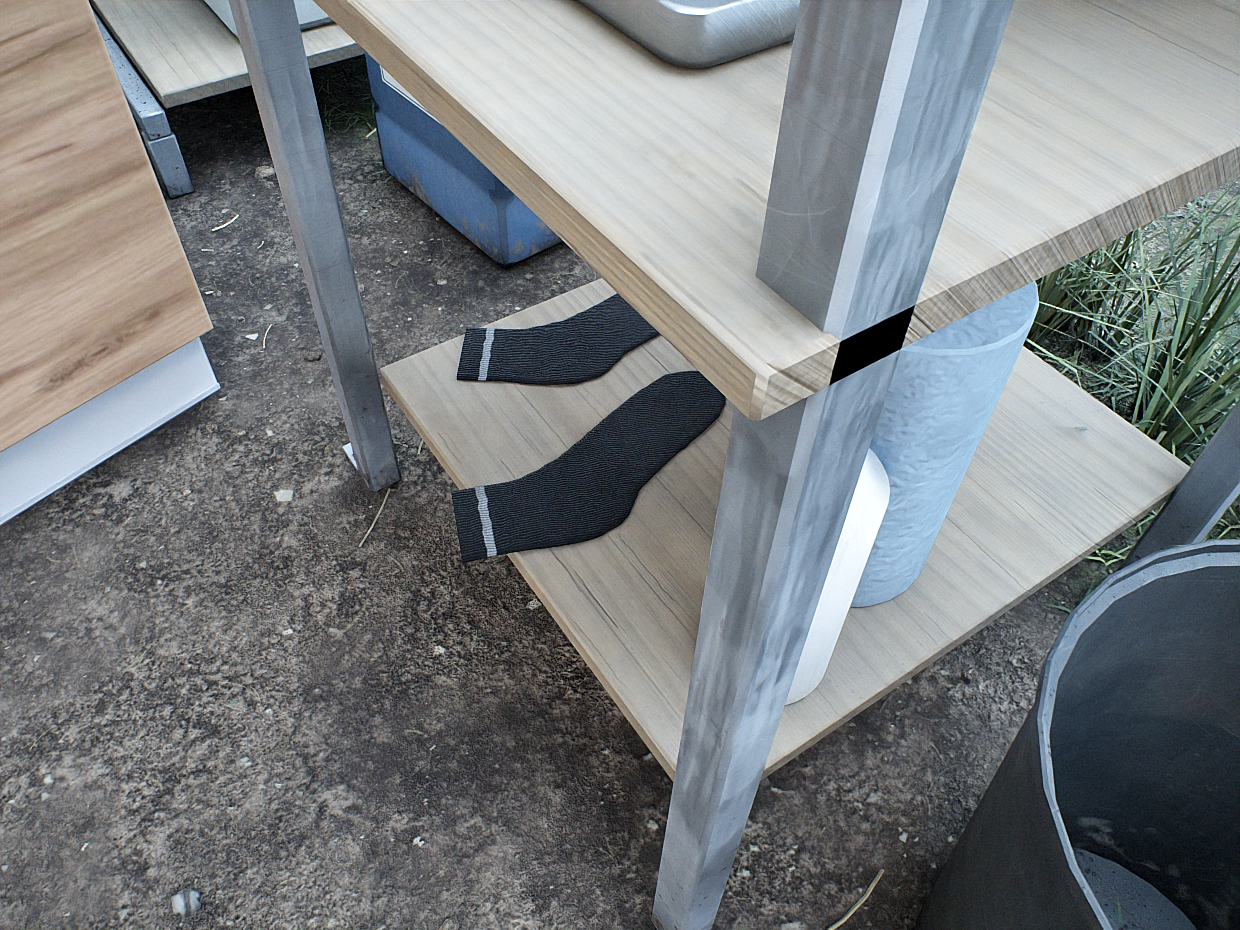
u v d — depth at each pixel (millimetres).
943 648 605
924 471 519
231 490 855
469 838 659
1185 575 446
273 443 892
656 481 687
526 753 700
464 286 1043
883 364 240
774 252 222
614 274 250
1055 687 404
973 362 460
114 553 810
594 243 252
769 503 272
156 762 691
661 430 714
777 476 262
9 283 684
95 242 718
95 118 672
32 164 655
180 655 747
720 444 710
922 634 608
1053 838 358
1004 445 714
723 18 284
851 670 591
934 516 564
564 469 688
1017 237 244
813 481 261
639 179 259
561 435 714
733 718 364
